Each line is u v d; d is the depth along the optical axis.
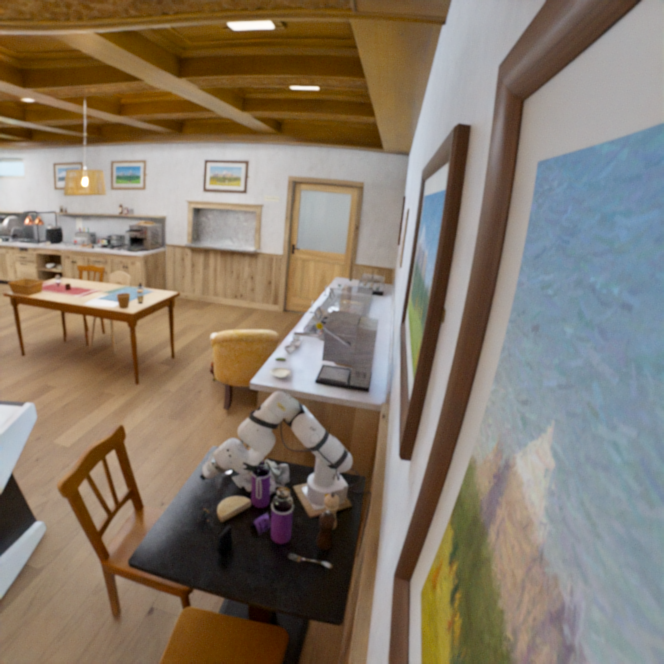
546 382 0.189
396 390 1.562
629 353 0.119
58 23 1.274
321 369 2.204
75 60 2.604
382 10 1.083
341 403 1.966
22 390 3.218
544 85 0.221
